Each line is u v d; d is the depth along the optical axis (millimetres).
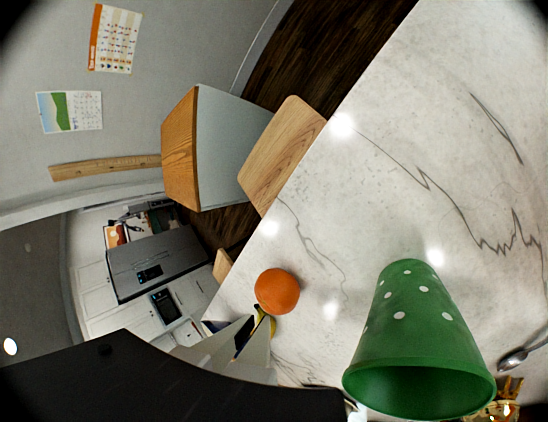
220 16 527
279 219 179
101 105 488
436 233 84
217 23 566
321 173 133
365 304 136
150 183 1232
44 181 368
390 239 109
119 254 1596
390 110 82
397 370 59
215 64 854
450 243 77
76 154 523
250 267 248
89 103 410
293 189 156
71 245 1430
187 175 638
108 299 1249
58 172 445
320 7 538
